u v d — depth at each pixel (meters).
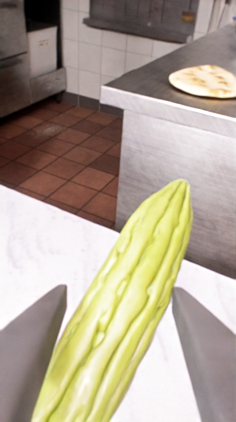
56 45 2.776
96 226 0.632
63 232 0.612
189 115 0.634
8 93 2.382
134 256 0.159
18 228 0.611
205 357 0.108
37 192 1.953
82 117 2.835
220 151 0.646
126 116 0.696
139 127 0.696
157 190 0.754
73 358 0.137
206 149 0.657
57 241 0.593
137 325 0.146
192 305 0.144
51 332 0.127
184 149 0.677
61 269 0.543
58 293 0.152
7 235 0.594
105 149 2.428
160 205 0.181
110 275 0.155
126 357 0.141
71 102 3.029
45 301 0.144
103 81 2.793
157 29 2.404
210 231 0.746
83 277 0.534
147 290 0.154
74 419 0.128
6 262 0.545
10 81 2.363
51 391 0.133
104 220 1.803
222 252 0.760
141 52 2.542
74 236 0.606
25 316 0.130
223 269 0.783
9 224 0.617
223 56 0.966
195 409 0.393
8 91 2.376
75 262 0.557
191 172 0.695
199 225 0.751
